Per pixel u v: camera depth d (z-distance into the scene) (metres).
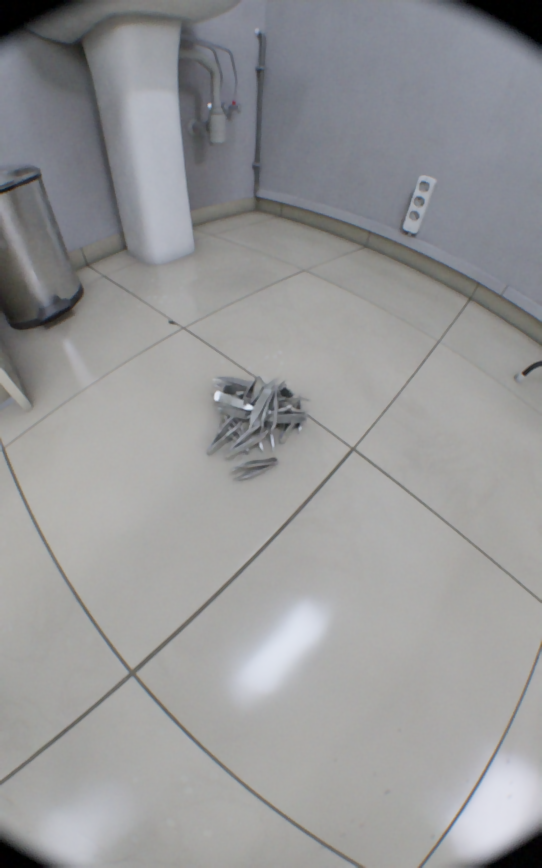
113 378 0.529
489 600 0.333
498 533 0.391
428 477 0.444
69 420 0.470
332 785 0.211
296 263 0.839
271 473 0.436
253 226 1.040
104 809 0.174
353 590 0.347
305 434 0.478
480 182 0.578
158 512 0.393
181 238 0.795
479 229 0.674
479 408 0.540
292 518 0.402
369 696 0.272
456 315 0.752
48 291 0.585
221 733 0.245
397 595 0.343
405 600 0.339
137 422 0.474
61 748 0.208
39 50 0.294
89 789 0.186
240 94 0.717
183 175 0.655
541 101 0.326
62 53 0.331
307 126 0.774
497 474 0.453
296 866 0.151
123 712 0.247
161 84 0.421
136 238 0.762
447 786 0.198
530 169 0.461
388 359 0.599
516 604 0.326
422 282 0.853
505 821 0.154
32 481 0.400
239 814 0.189
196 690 0.272
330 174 0.870
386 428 0.494
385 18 0.371
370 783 0.210
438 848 0.149
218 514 0.397
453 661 0.290
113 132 0.502
